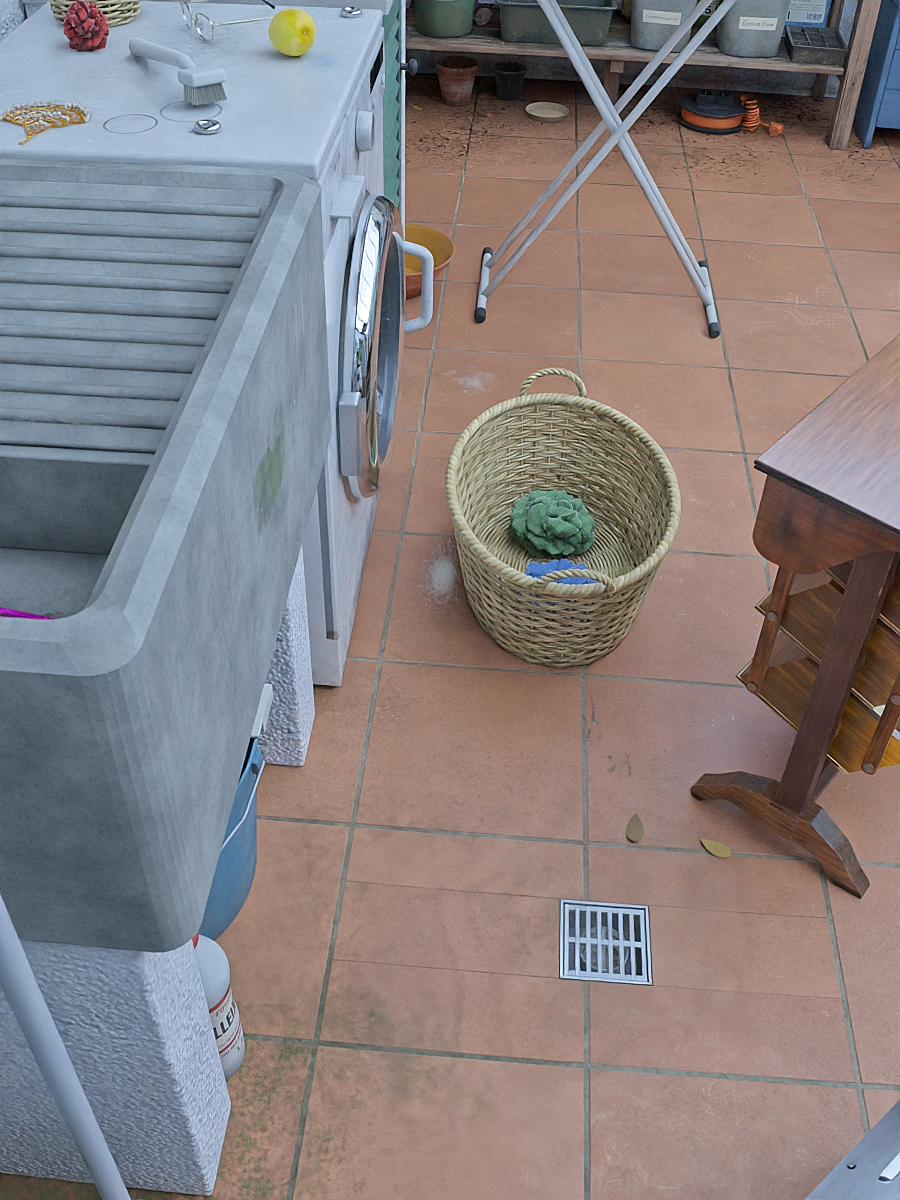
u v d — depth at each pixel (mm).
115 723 735
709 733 1808
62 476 1138
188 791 864
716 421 2453
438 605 2010
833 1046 1429
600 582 1697
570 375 2094
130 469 1126
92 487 1144
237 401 932
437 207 3209
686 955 1520
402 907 1565
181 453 852
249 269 1068
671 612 2010
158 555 774
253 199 1220
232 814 1391
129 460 1123
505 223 3143
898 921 1563
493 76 4031
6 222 1213
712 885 1602
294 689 1626
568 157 3500
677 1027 1445
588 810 1693
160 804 806
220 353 957
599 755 1770
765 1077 1399
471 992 1475
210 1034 1219
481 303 2757
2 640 706
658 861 1629
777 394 2539
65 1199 1271
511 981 1487
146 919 880
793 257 3040
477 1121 1351
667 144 3602
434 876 1603
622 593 1776
